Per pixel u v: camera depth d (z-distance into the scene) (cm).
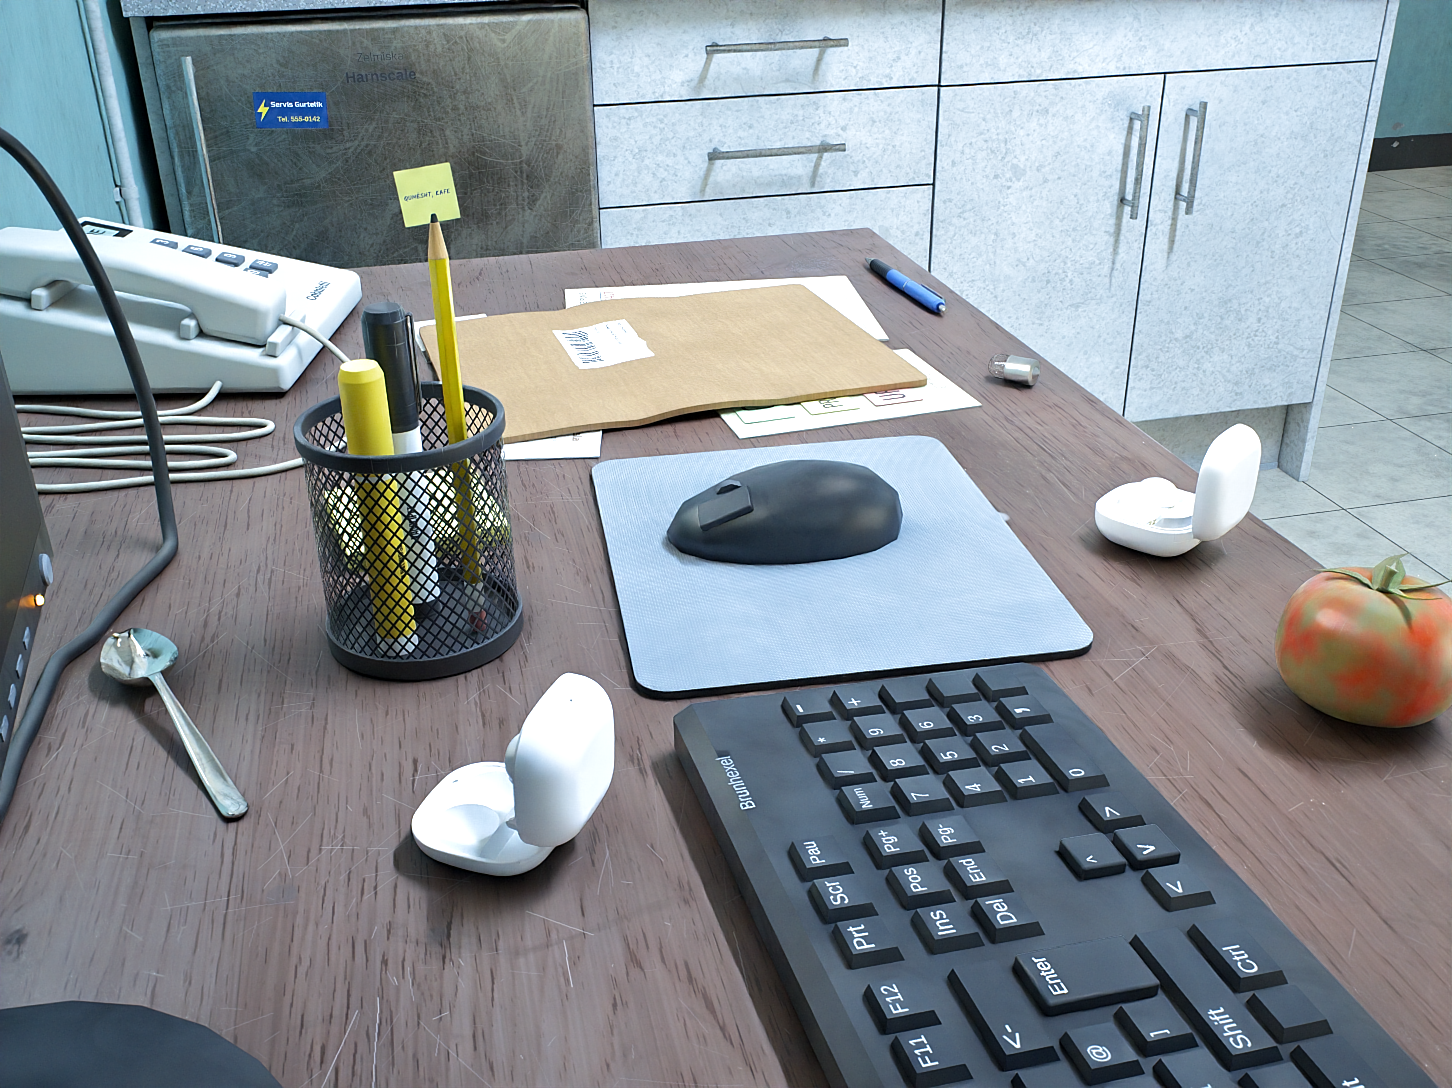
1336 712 50.9
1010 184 212.0
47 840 47.8
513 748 43.5
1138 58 207.9
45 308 83.3
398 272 109.0
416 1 178.4
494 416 57.1
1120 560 64.4
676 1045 39.2
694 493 70.8
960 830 44.0
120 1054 37.6
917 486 71.1
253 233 186.3
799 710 49.9
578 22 184.0
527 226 194.2
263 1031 39.9
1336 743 51.4
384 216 189.2
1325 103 218.1
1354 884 44.6
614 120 194.5
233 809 48.6
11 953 42.9
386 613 56.5
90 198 149.3
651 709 54.2
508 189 191.4
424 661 55.9
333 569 55.2
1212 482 60.6
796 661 56.4
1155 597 61.3
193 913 44.4
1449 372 297.0
